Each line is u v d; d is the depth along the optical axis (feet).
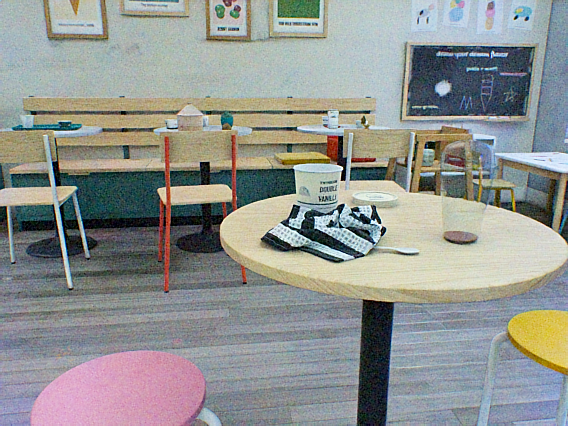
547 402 5.332
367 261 2.477
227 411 5.156
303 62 12.715
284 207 3.569
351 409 5.191
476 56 13.224
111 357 3.420
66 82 12.045
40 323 7.032
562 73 12.904
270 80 12.711
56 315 7.275
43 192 8.635
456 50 13.108
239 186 11.784
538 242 2.795
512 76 13.504
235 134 7.967
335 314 7.342
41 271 8.984
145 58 12.160
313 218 2.745
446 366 5.999
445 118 13.500
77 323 7.034
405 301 2.179
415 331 6.847
